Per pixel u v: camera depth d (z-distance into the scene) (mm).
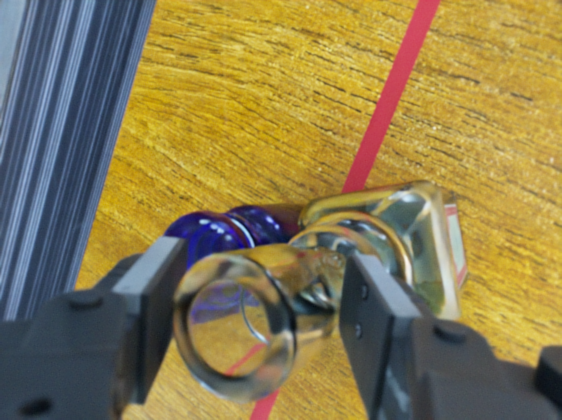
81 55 456
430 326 69
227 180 360
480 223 268
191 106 378
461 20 272
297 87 328
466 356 61
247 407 351
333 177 314
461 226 273
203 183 372
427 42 282
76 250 555
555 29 248
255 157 347
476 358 60
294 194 330
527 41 255
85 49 457
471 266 270
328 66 316
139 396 76
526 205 256
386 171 296
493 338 264
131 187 414
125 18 482
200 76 373
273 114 338
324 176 318
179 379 386
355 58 306
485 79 266
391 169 294
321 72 319
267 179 341
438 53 279
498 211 263
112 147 538
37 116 442
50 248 520
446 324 67
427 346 62
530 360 255
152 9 507
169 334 92
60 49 434
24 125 434
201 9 372
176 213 387
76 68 457
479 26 267
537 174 253
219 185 364
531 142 254
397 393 70
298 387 329
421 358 59
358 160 305
